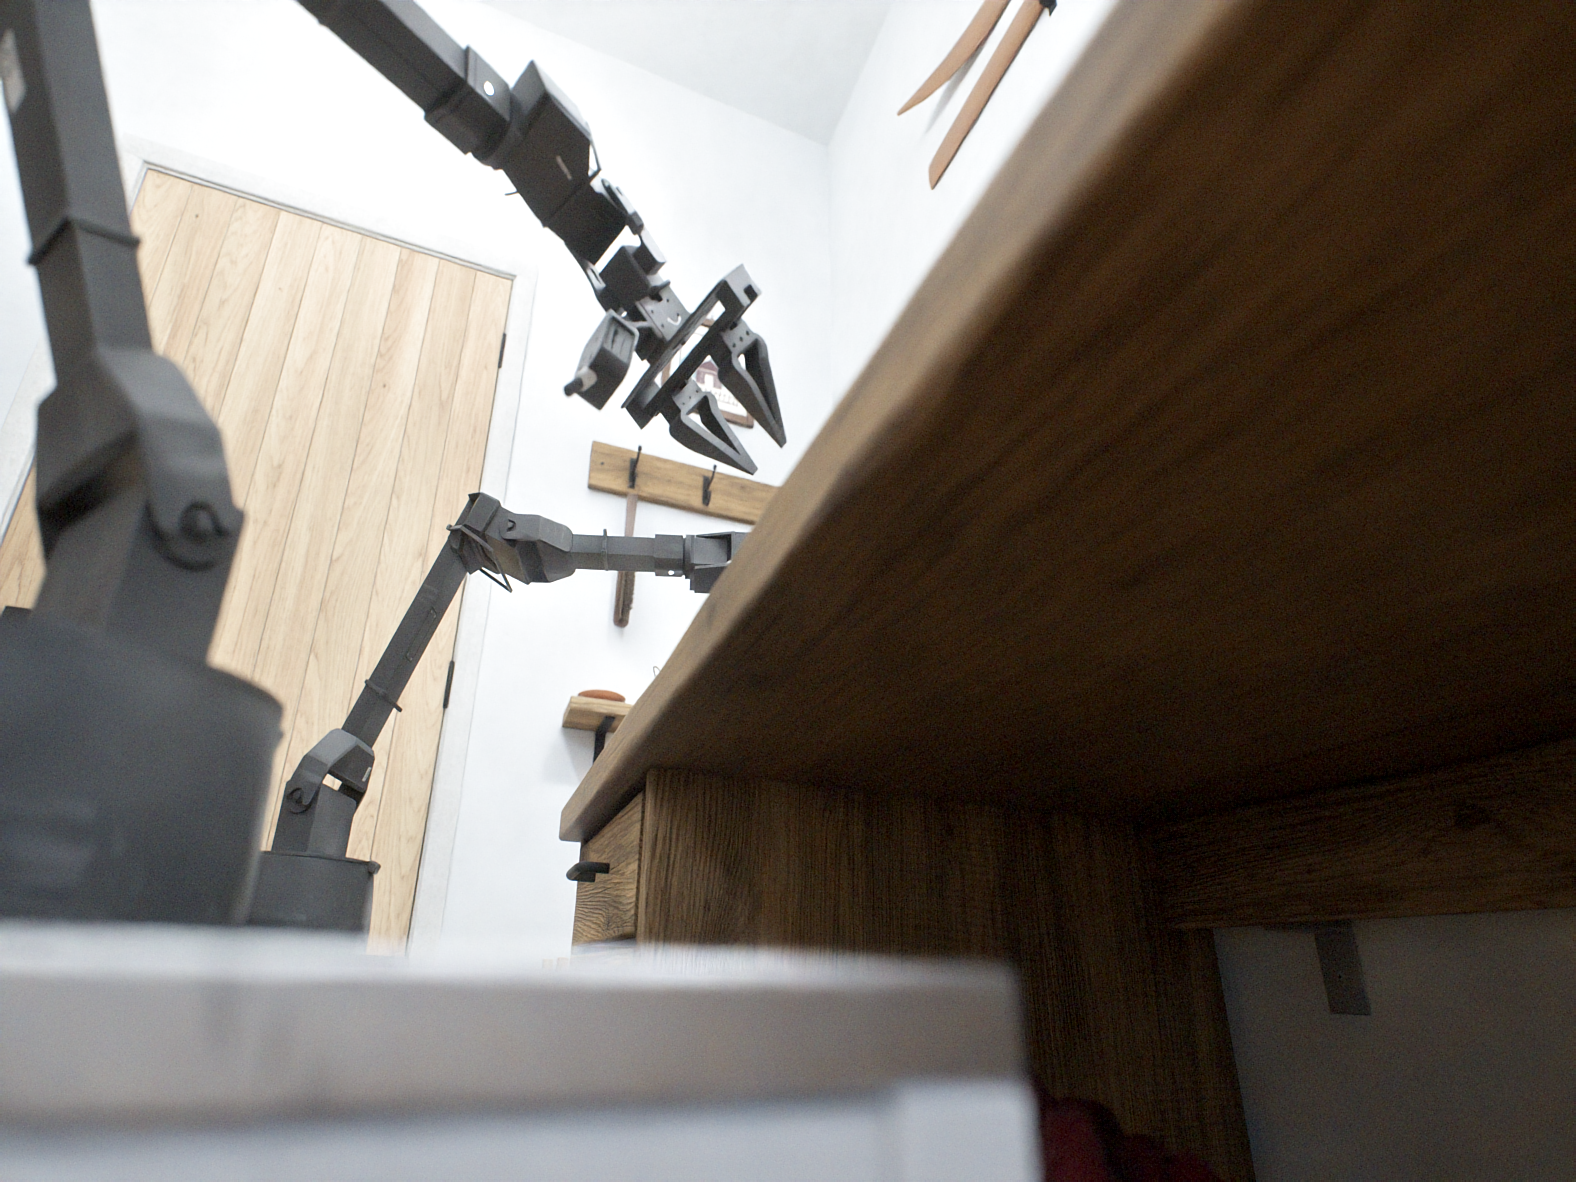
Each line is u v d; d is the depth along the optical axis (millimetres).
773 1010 117
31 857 220
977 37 1733
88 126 298
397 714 1616
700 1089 109
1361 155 177
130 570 266
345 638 1625
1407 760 636
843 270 2388
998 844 822
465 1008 101
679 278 2262
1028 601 386
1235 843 804
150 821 244
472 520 843
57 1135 87
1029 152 209
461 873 1565
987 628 417
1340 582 362
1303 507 306
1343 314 218
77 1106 85
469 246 2017
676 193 2363
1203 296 214
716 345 596
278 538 1638
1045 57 1503
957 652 448
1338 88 164
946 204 1808
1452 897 622
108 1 1875
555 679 1759
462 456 1846
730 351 591
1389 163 178
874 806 782
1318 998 804
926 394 255
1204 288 211
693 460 2082
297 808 727
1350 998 770
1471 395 247
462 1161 97
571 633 1806
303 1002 95
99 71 304
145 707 247
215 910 262
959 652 448
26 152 302
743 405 611
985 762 669
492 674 1711
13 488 1482
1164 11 168
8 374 1546
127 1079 87
